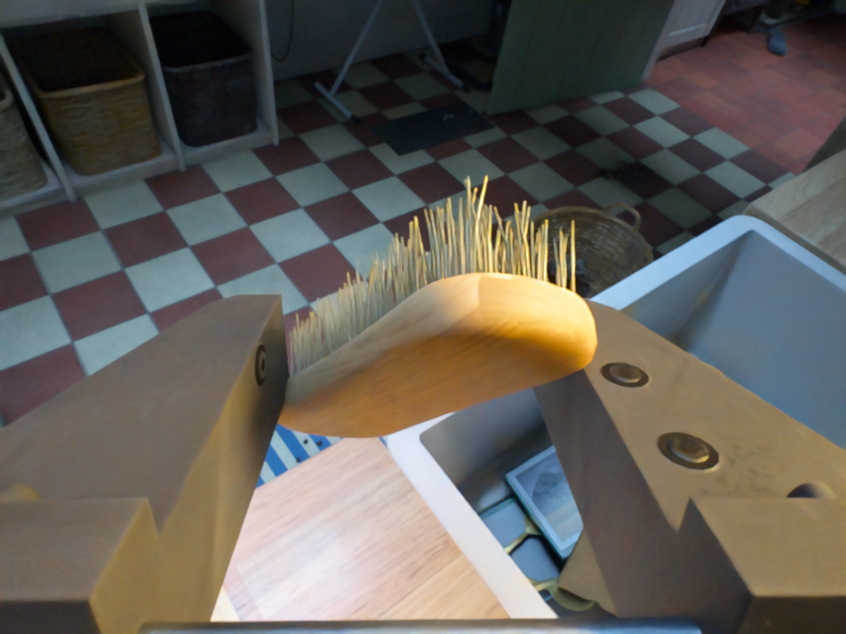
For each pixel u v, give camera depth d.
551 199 2.180
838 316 0.670
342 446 0.441
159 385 0.093
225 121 2.123
